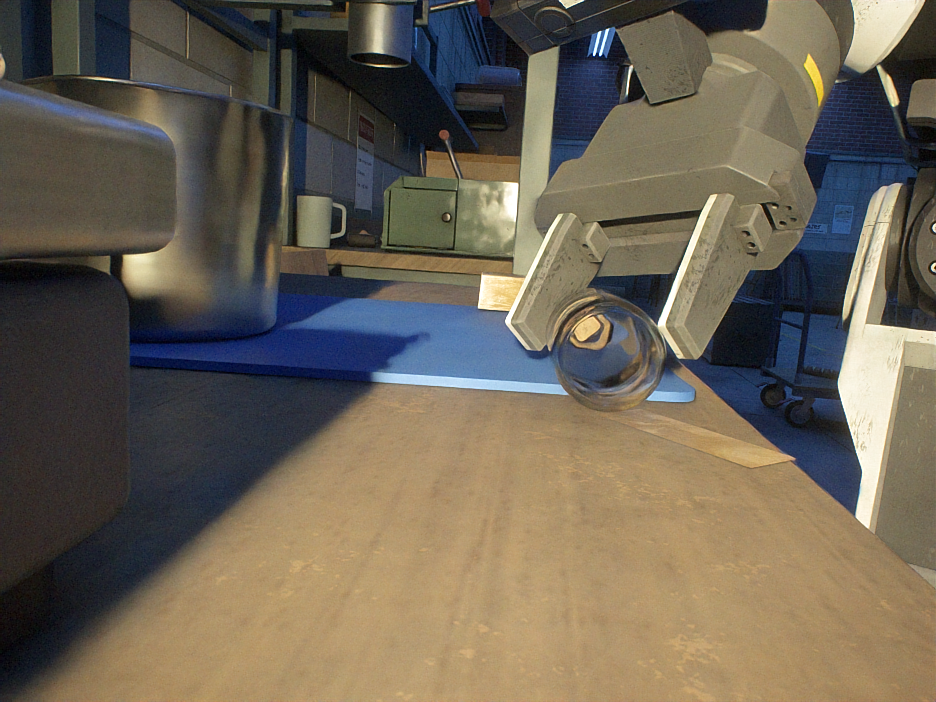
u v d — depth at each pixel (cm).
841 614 13.2
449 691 10.3
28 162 8.3
